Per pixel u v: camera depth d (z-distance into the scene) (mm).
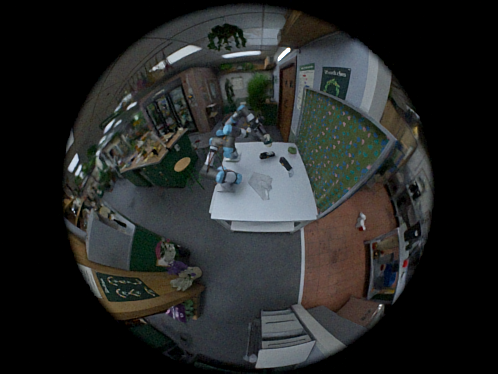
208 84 2452
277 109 2721
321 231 1357
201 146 1730
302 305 753
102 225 281
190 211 1763
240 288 1043
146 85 527
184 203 1867
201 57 1110
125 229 692
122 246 476
